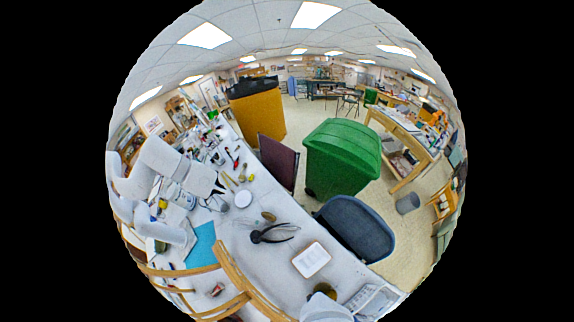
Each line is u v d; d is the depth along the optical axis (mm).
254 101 1218
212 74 2823
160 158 116
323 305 51
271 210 419
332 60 3781
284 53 3157
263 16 491
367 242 287
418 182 851
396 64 1383
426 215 477
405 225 592
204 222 382
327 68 4024
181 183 181
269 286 201
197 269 129
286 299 160
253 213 415
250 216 406
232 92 1103
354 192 632
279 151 592
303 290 183
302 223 366
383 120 883
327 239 306
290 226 349
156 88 811
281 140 1968
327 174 687
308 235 330
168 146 140
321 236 319
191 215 405
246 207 437
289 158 554
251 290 144
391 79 2564
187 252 247
